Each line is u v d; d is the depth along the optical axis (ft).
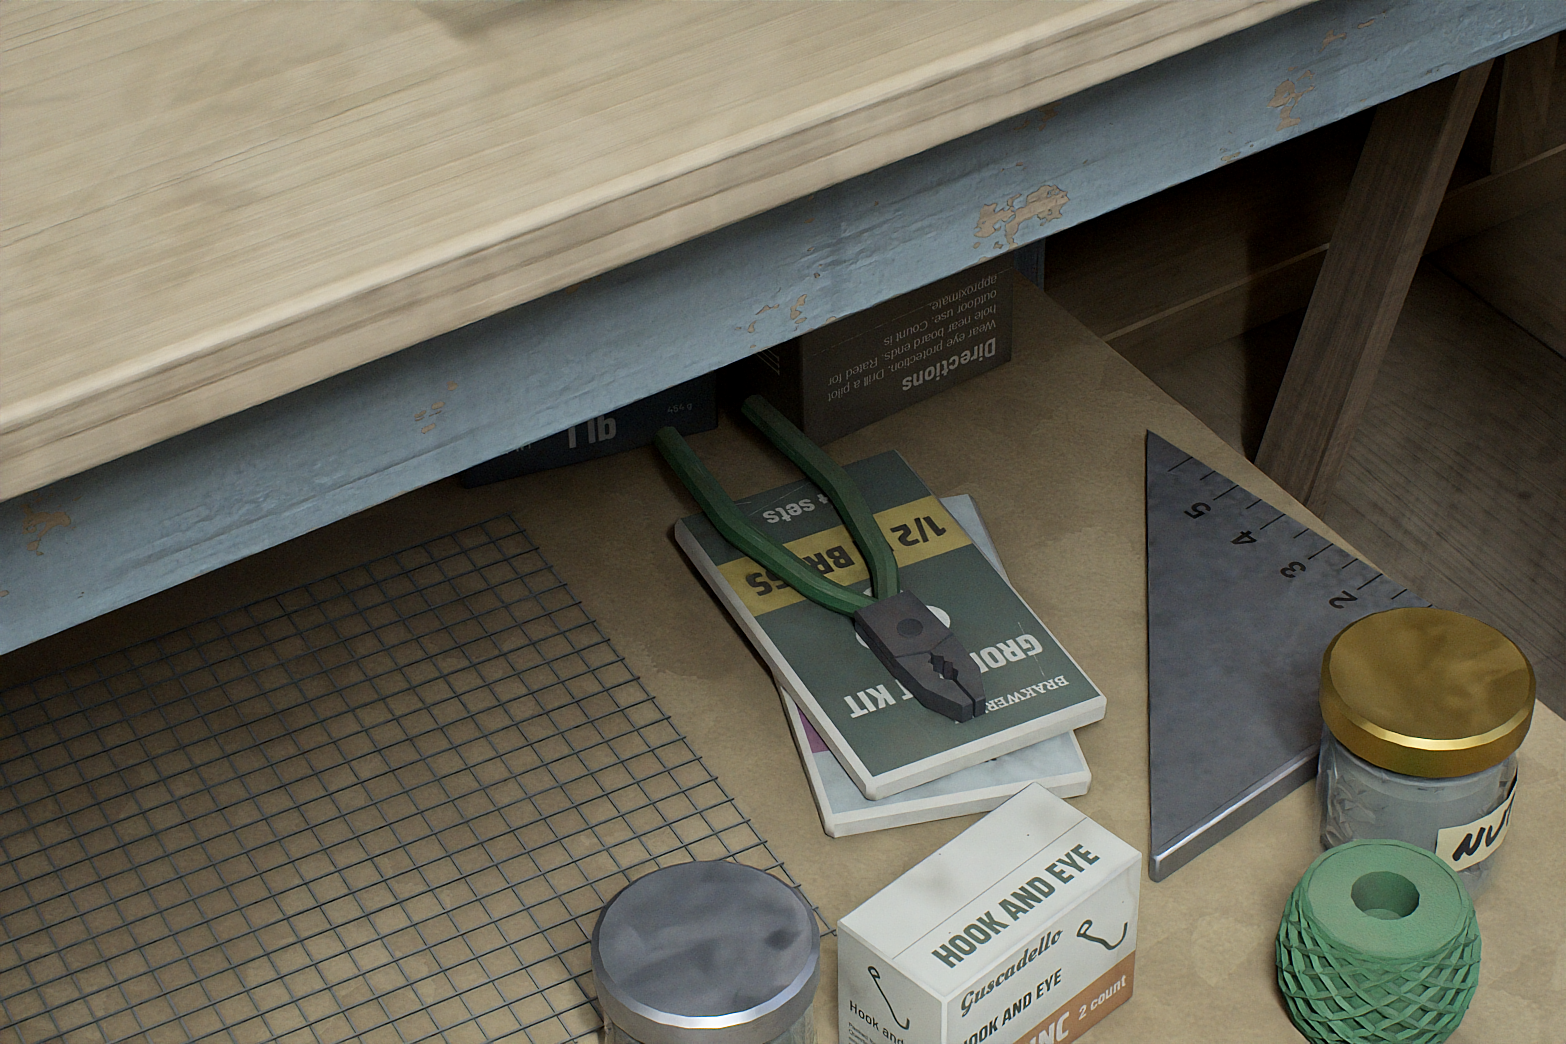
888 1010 3.743
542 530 4.613
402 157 2.186
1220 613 4.422
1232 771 4.194
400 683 4.387
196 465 2.300
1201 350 6.097
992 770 4.188
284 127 2.215
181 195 2.158
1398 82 2.770
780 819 4.186
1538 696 5.396
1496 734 3.853
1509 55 6.113
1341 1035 3.824
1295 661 4.346
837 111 2.227
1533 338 6.121
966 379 4.837
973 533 4.529
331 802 4.224
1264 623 4.404
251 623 4.481
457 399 2.397
